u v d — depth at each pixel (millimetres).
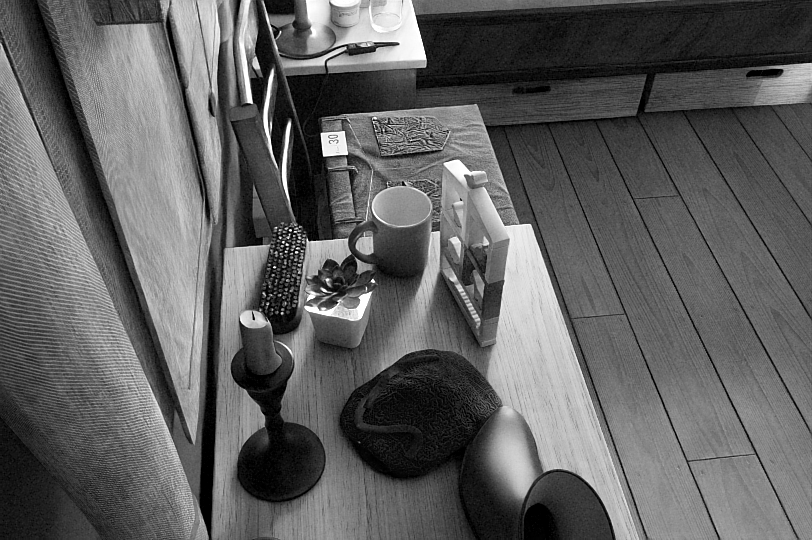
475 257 918
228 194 1345
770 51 2362
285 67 1652
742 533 1617
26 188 219
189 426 434
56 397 259
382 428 871
